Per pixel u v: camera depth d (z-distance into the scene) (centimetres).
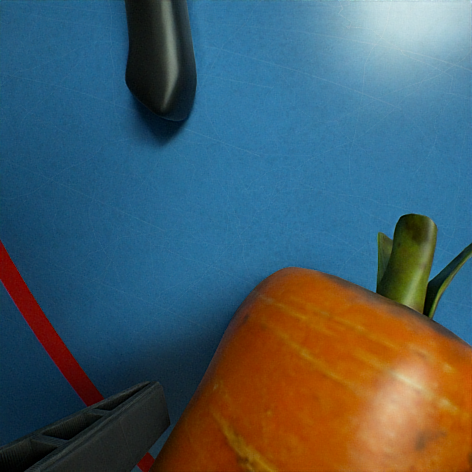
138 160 15.1
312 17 11.7
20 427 24.8
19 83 15.4
